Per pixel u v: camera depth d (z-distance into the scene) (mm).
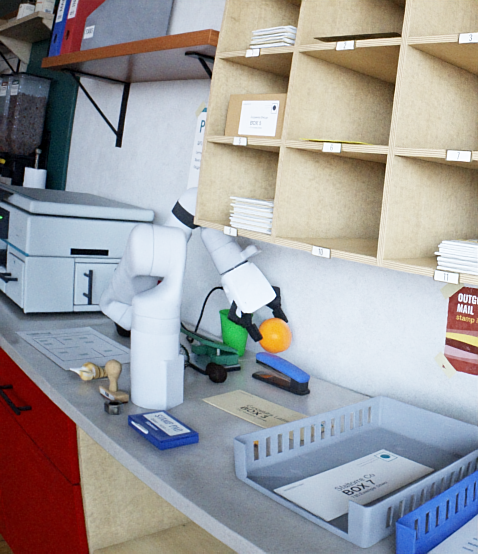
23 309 1235
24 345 1030
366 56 1009
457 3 1016
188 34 1220
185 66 1464
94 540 853
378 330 1229
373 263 874
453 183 1027
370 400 1007
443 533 669
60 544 884
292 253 1380
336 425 929
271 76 1258
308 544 604
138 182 1775
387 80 1217
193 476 712
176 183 1658
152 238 938
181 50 1259
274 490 716
